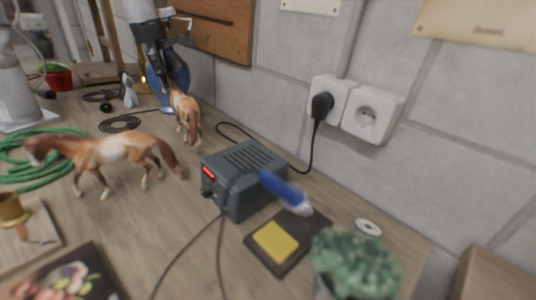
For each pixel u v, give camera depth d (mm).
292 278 356
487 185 356
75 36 2103
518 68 297
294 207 336
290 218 438
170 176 521
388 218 482
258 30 590
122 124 693
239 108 749
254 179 406
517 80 301
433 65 356
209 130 716
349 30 408
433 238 437
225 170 418
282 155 641
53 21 2180
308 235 409
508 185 339
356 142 489
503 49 301
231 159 449
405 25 366
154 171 530
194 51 838
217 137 686
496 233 367
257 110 688
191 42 596
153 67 563
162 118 751
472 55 323
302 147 604
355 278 254
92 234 382
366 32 410
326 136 540
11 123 602
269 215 457
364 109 424
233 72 714
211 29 689
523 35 285
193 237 397
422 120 390
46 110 688
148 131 675
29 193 441
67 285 302
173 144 631
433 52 353
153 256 362
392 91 409
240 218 419
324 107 434
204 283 336
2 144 530
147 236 390
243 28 592
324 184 554
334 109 448
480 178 359
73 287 300
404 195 451
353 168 514
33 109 626
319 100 436
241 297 325
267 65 604
